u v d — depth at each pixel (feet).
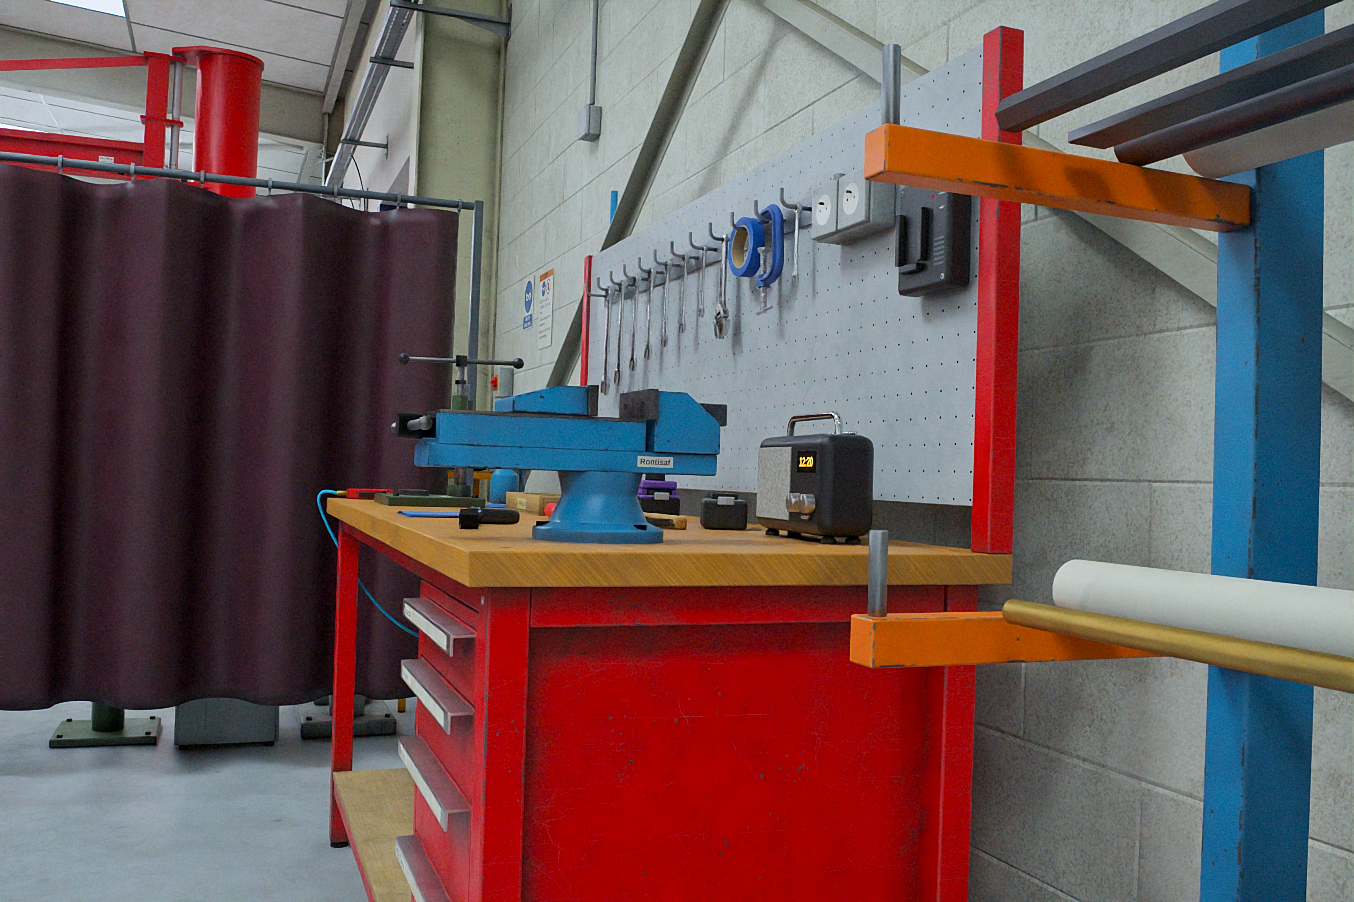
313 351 12.087
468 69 17.825
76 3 30.462
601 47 13.048
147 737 12.939
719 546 4.881
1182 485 4.881
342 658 9.733
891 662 3.047
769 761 4.858
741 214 7.566
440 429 4.693
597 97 13.128
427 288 12.519
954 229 5.143
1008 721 5.896
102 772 11.717
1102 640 2.668
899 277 5.500
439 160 17.657
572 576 4.275
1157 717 4.954
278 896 8.557
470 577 4.138
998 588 6.019
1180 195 3.420
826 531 5.281
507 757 4.282
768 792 4.855
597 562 4.310
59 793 10.912
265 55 32.982
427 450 4.677
